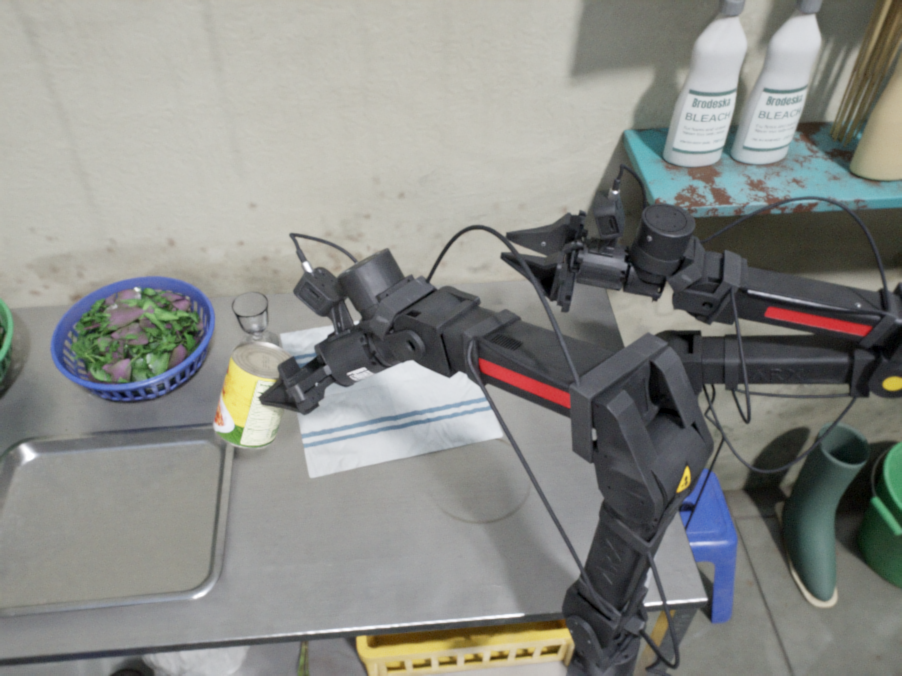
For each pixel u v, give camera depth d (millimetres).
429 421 1184
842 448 1777
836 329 968
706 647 1729
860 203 1113
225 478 1089
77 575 1010
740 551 1888
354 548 1041
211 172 1214
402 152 1220
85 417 1184
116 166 1192
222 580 1008
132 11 1033
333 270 1375
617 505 655
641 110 1205
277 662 1497
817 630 1757
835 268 1482
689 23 1113
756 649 1727
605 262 979
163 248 1309
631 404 604
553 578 1015
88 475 1113
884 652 1725
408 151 1219
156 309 1221
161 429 1145
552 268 990
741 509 1967
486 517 1074
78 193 1220
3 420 1179
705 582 1833
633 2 1084
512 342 698
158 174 1209
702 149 1131
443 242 1353
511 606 988
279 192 1251
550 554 1038
